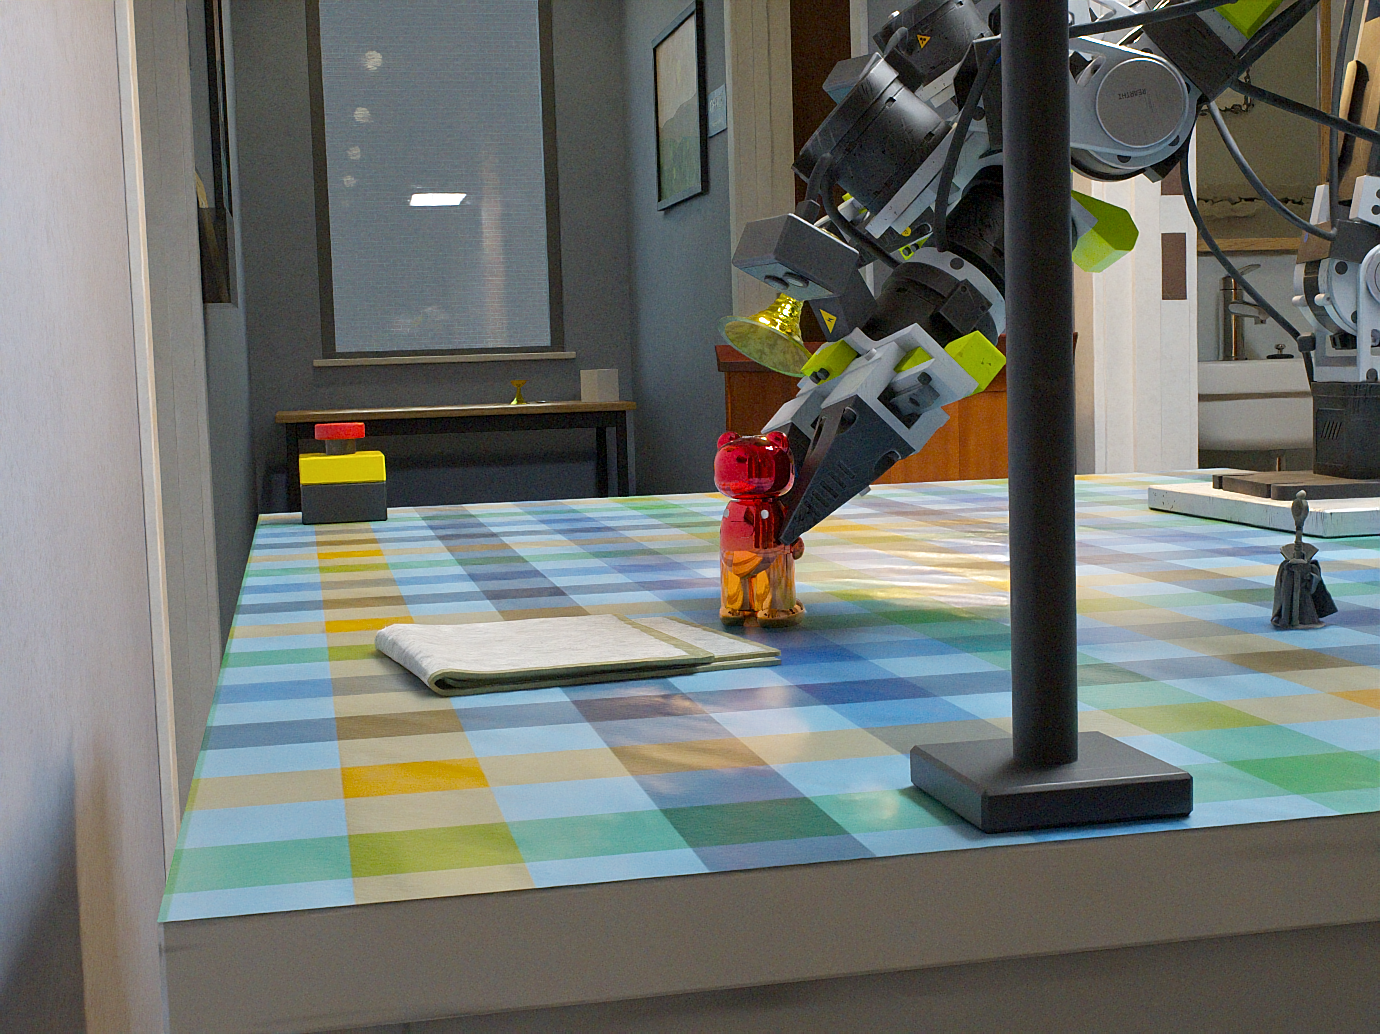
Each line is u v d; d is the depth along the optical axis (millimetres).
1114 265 2475
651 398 5874
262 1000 434
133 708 1934
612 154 6143
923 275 877
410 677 749
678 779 554
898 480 2458
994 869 470
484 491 6149
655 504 1573
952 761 513
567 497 6207
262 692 725
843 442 823
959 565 1069
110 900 1661
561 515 1494
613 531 1343
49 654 1372
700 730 625
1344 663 713
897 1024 479
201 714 3232
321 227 6017
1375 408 1241
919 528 1294
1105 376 2489
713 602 945
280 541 1348
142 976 1893
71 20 1698
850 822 498
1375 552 1068
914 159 883
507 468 6158
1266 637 780
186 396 3183
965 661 745
